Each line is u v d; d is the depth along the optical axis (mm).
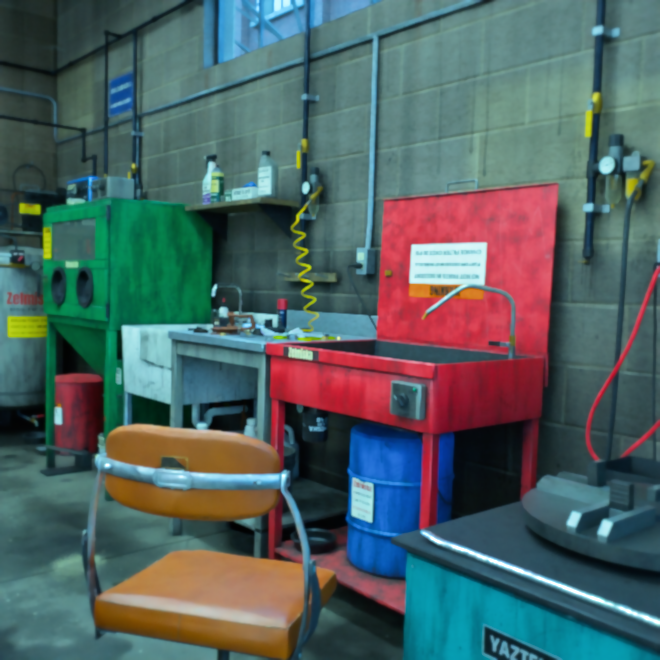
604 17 2308
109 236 3670
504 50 2646
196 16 4228
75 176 5601
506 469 2677
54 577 2791
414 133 2981
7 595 2626
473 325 2674
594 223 2396
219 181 3765
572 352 2465
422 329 2860
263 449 1266
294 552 2687
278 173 3675
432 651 1483
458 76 2804
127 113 4918
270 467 1271
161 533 3301
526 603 1312
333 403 2439
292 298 3609
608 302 2366
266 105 3738
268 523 2782
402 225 2949
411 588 1523
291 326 3559
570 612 1226
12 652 2231
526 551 1481
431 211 2834
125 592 1412
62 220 4074
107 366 3721
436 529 1599
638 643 1162
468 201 2699
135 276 3766
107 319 3689
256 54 3794
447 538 1543
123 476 1315
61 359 5367
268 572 1552
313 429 2658
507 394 2324
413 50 2976
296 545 2702
